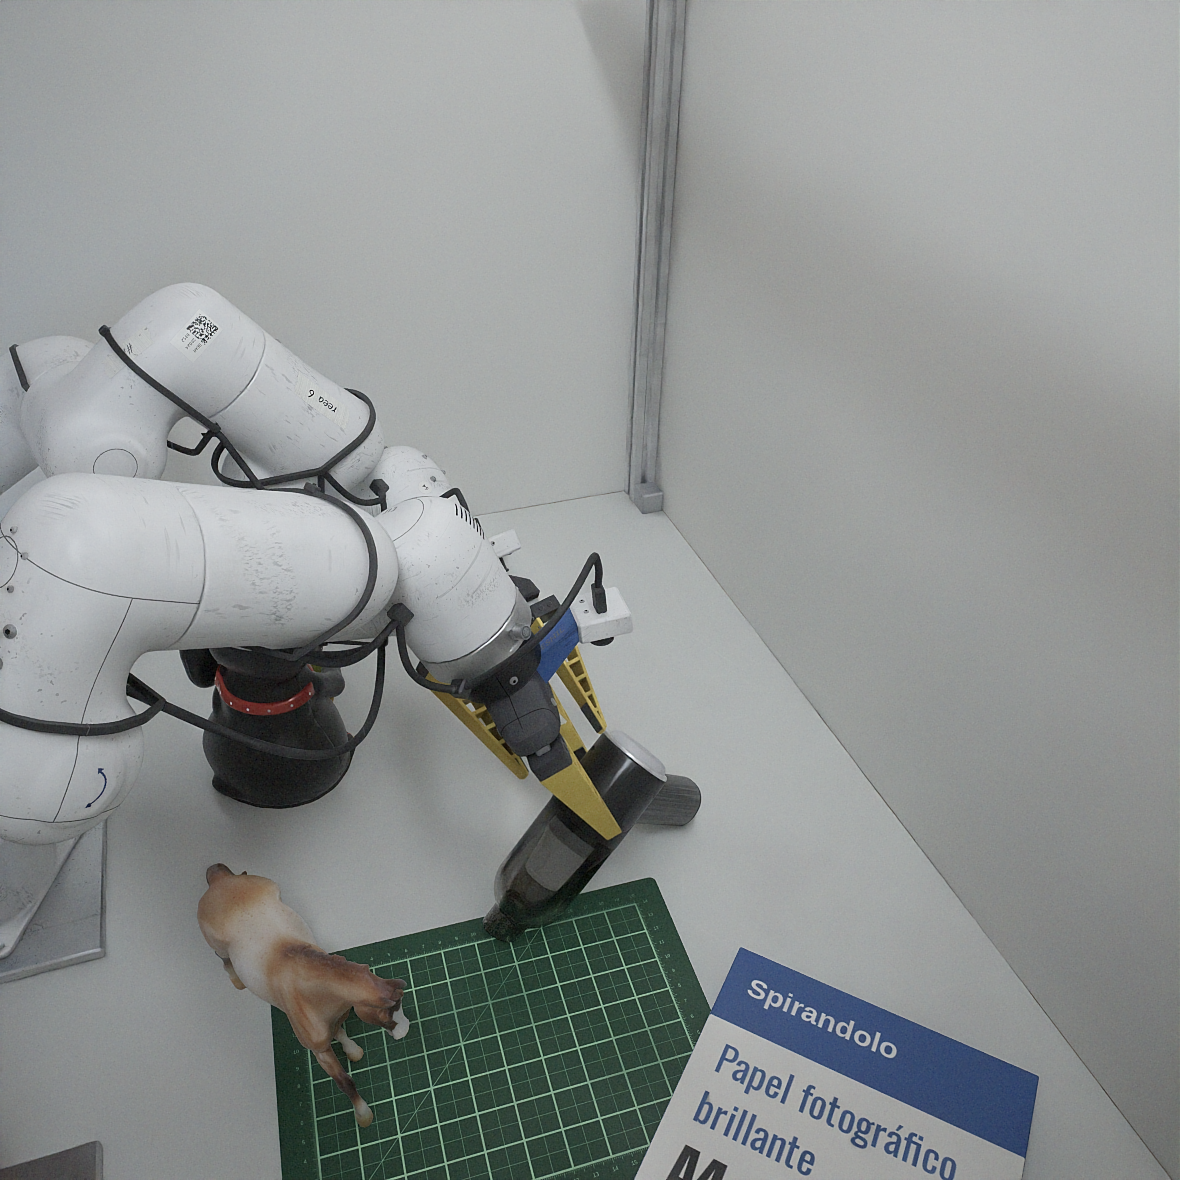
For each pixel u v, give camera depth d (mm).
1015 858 739
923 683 810
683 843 856
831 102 781
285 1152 644
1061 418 619
